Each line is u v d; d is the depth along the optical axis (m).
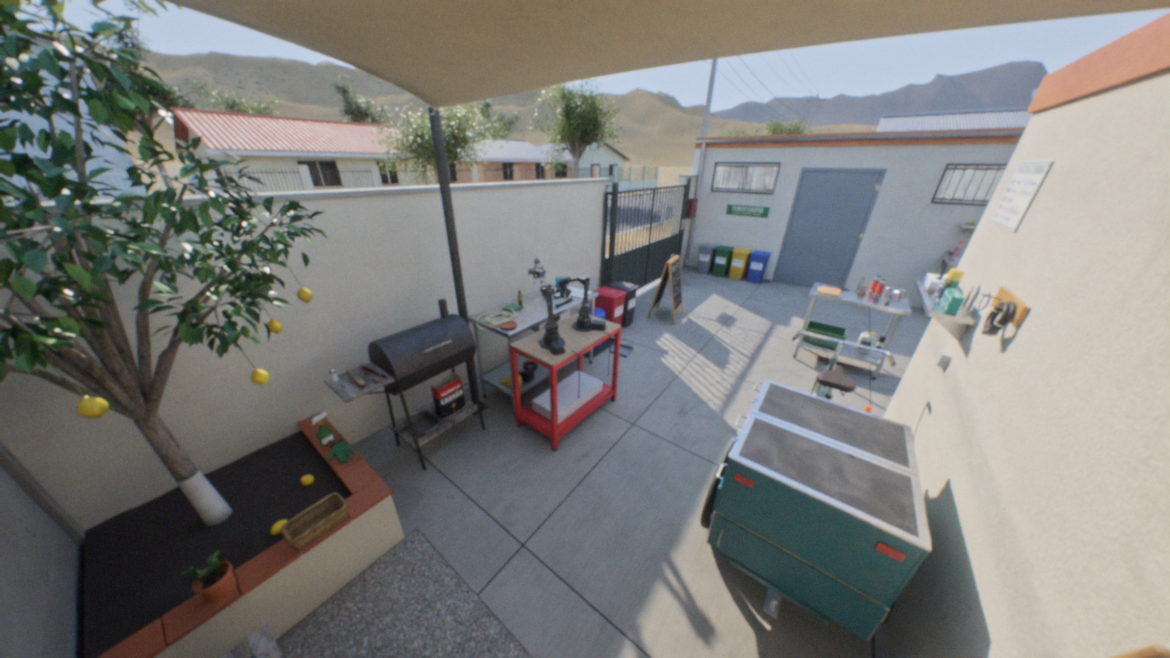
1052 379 1.202
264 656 1.287
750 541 1.656
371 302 2.666
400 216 2.666
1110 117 1.365
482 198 3.206
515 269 3.781
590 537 2.163
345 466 2.122
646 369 3.939
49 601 1.398
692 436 2.976
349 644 1.676
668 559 2.047
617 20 0.753
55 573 1.511
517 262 3.776
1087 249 1.245
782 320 5.225
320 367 2.504
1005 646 1.029
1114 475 0.879
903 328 5.010
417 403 3.242
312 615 1.781
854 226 5.939
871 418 1.829
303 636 1.704
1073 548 0.922
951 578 1.385
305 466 2.213
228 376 2.113
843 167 5.773
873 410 3.318
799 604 1.595
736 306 5.724
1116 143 1.281
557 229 4.153
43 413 1.621
